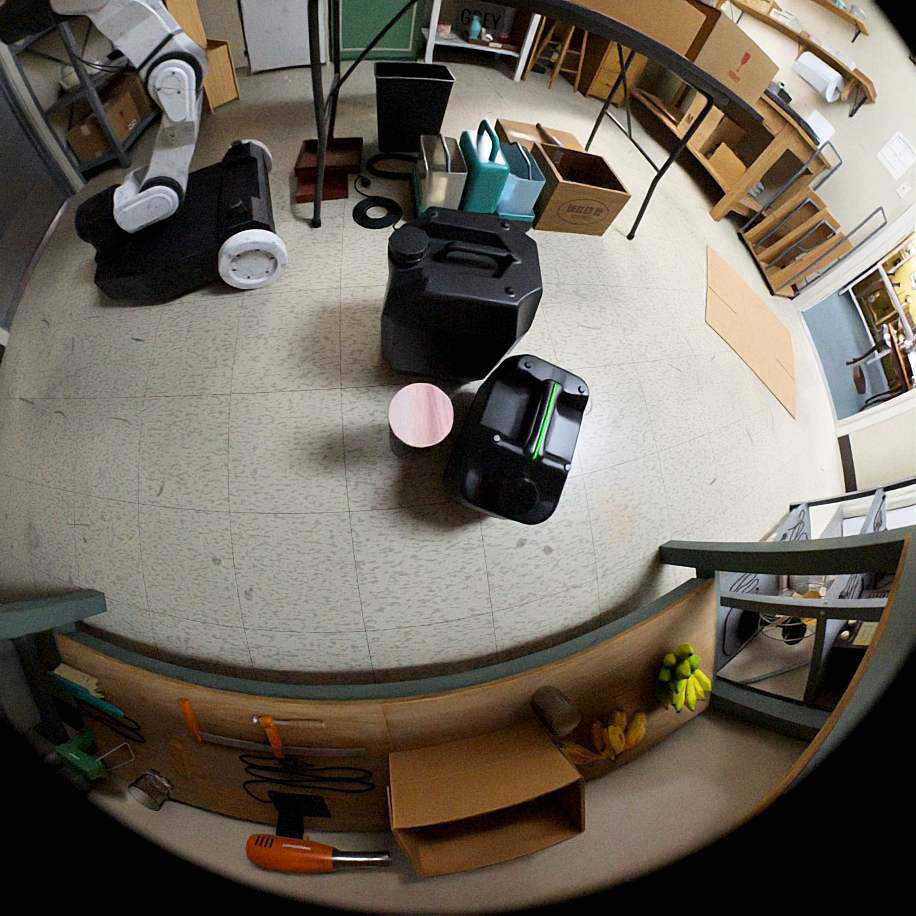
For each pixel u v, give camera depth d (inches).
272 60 57.65
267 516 25.36
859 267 32.24
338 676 19.76
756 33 33.24
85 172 38.60
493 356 25.17
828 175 33.73
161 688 10.22
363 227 39.96
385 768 10.72
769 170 53.10
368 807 8.13
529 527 28.15
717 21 12.24
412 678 20.61
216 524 24.02
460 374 29.35
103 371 27.15
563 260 42.51
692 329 41.95
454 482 21.57
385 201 41.92
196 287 33.43
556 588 25.73
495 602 24.77
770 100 31.19
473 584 25.37
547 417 20.71
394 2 51.60
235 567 22.72
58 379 25.07
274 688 14.37
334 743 11.43
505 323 20.90
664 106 70.07
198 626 19.11
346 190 40.49
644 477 31.45
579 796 5.72
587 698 14.46
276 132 48.05
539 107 65.75
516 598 25.08
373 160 44.95
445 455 30.12
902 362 29.10
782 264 55.54
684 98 74.28
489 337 22.31
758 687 10.72
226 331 31.85
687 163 73.06
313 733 11.61
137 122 41.40
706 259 51.12
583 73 74.32
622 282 42.89
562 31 69.82
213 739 8.92
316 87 22.99
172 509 23.53
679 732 11.54
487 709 14.07
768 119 34.50
